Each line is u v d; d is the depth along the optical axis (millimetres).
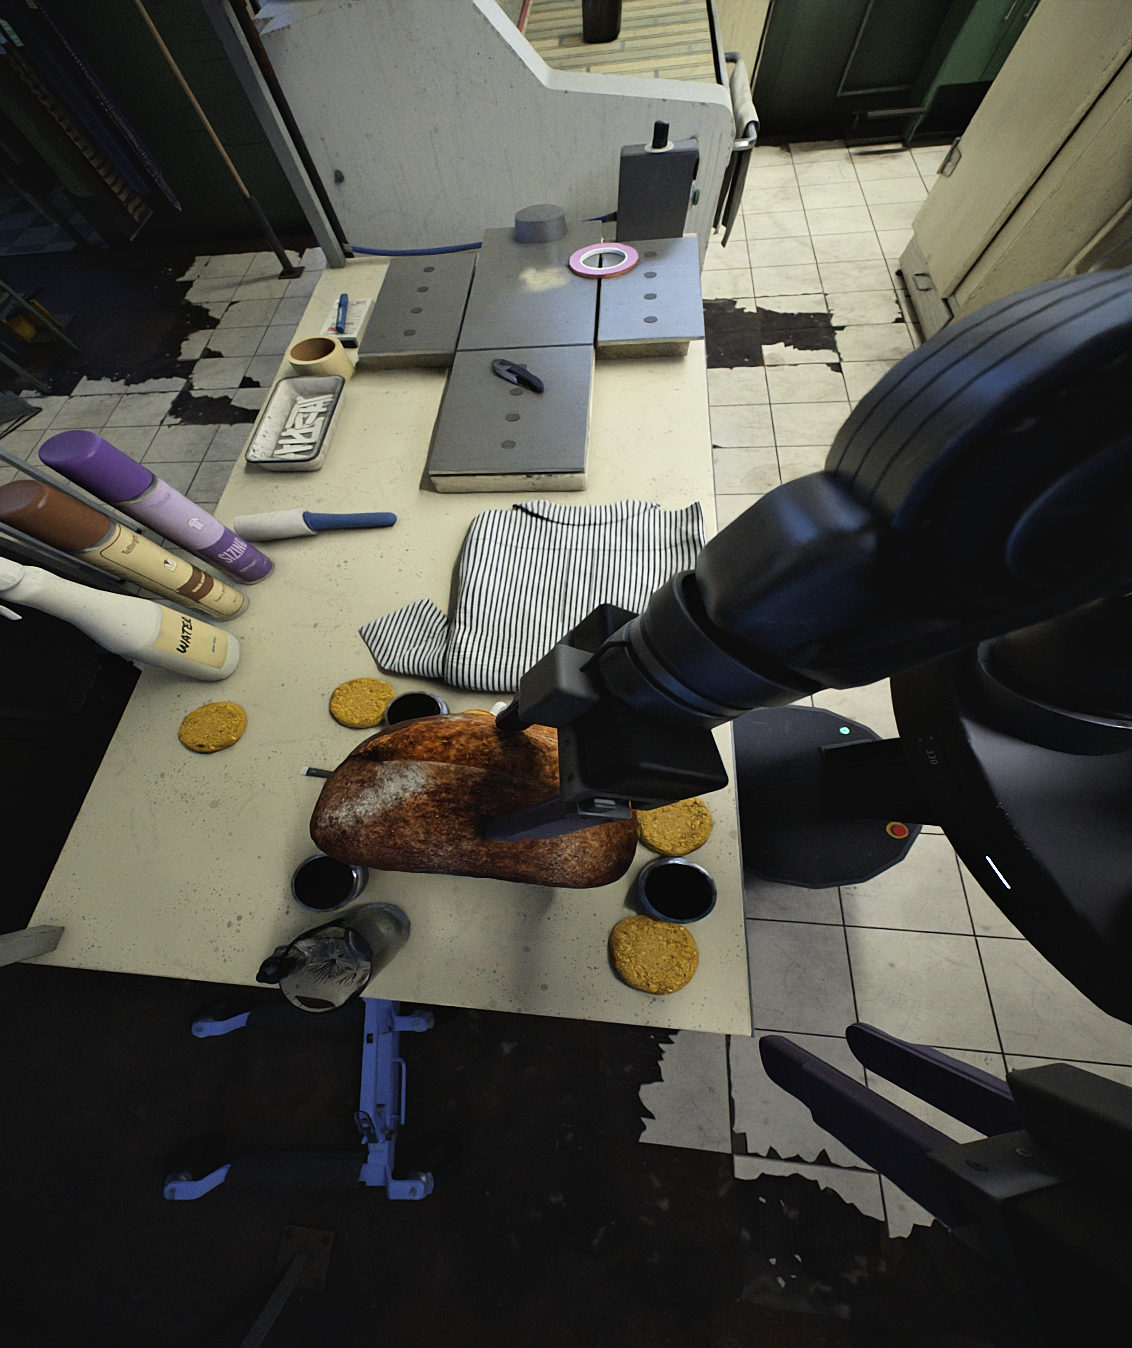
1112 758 368
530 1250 978
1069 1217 112
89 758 1512
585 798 164
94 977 1257
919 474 76
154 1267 1019
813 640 108
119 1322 991
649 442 649
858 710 1355
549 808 191
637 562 557
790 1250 949
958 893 1158
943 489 76
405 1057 1127
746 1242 959
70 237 2932
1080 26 1260
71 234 2767
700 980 402
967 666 404
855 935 1143
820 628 104
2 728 1333
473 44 674
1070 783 363
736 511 1667
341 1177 958
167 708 552
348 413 728
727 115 732
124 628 433
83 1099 1151
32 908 1342
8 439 2194
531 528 590
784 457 1743
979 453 70
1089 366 61
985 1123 180
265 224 2307
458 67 697
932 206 1810
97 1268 1027
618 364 718
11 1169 1109
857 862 986
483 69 698
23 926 1325
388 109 744
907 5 2234
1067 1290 103
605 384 703
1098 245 1468
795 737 1098
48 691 1438
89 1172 1094
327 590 599
